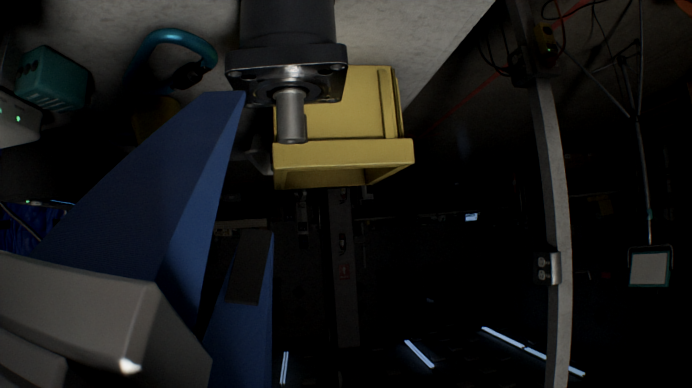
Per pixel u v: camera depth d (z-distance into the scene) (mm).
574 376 5680
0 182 357
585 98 2714
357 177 439
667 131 2699
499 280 11320
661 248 4842
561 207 1021
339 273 7395
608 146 5073
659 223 4530
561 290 992
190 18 221
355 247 11719
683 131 2544
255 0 176
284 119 184
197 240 62
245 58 164
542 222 9285
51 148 371
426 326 11408
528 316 9488
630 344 5366
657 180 4970
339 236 7409
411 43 286
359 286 11519
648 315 4993
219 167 78
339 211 7542
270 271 136
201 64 271
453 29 263
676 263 4419
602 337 6293
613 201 6491
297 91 186
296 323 11276
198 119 87
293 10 171
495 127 3686
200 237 64
